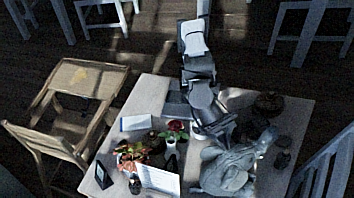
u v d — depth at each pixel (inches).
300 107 45.56
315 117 72.40
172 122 41.90
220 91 51.79
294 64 79.28
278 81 79.98
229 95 50.81
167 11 108.43
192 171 46.71
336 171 37.29
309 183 45.45
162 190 45.15
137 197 47.85
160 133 44.96
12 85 119.57
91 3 101.49
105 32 115.03
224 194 41.30
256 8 94.58
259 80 82.10
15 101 114.18
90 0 100.61
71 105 102.73
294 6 71.39
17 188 76.11
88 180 52.56
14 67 124.96
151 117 54.24
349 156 36.14
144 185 46.99
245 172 38.12
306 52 75.06
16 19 122.35
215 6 101.22
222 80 86.27
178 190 42.30
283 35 79.14
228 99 50.51
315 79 76.66
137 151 44.08
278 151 43.61
